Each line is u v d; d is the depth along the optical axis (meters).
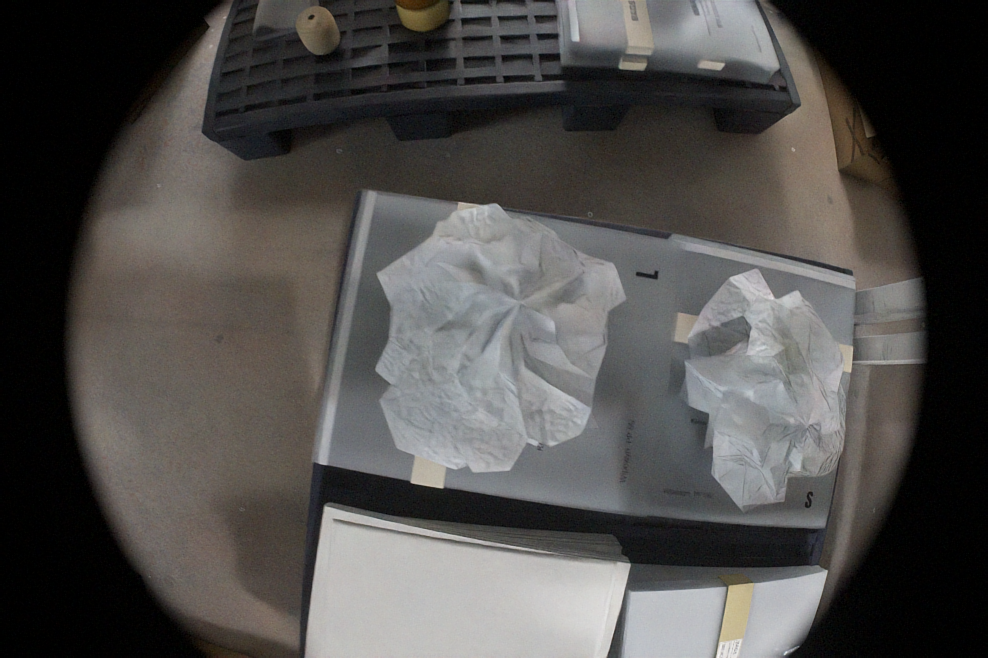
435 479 0.560
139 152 0.822
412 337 0.479
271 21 0.672
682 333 0.630
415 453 0.527
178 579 0.755
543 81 0.692
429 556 0.568
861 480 0.784
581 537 0.614
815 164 0.834
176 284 0.801
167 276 0.802
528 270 0.443
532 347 0.439
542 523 0.634
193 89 0.834
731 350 0.530
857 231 0.825
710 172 0.828
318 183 0.818
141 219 0.810
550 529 0.634
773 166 0.832
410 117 0.730
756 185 0.828
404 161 0.823
